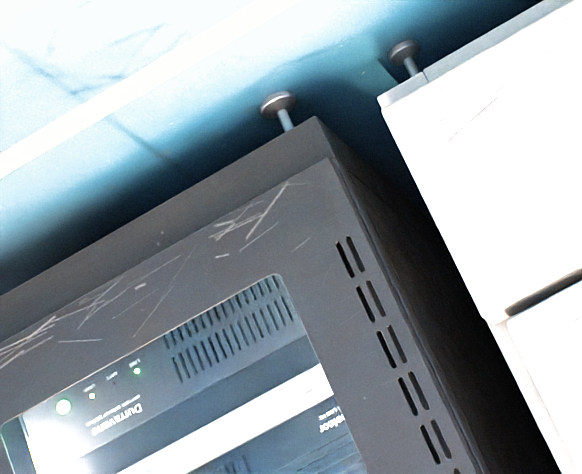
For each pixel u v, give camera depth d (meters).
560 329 1.952
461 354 2.209
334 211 2.067
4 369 2.181
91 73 2.018
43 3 1.865
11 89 1.984
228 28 2.045
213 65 2.104
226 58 2.102
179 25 2.001
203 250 2.120
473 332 2.387
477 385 2.197
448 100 2.082
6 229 2.262
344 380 2.003
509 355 2.020
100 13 1.921
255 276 2.083
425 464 1.939
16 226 2.265
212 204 2.168
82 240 2.368
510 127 2.042
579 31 2.042
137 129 2.167
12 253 2.325
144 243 2.189
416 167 2.073
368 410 1.982
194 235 2.130
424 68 2.314
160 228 2.186
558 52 2.045
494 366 2.399
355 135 2.406
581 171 1.994
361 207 2.106
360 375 1.997
